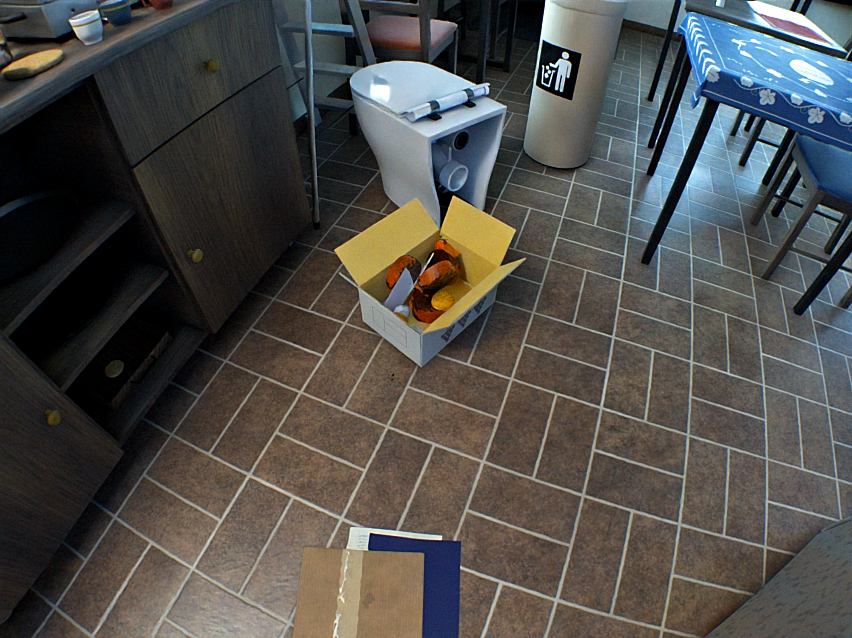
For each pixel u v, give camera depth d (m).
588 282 1.556
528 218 1.772
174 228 1.002
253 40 1.026
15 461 0.721
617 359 1.352
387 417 1.223
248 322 1.421
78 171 0.905
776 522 1.005
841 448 1.128
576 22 1.516
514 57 2.914
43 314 0.961
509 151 2.092
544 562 0.983
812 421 1.194
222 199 1.129
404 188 1.692
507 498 1.084
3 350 0.661
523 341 1.391
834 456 1.113
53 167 0.938
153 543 0.974
